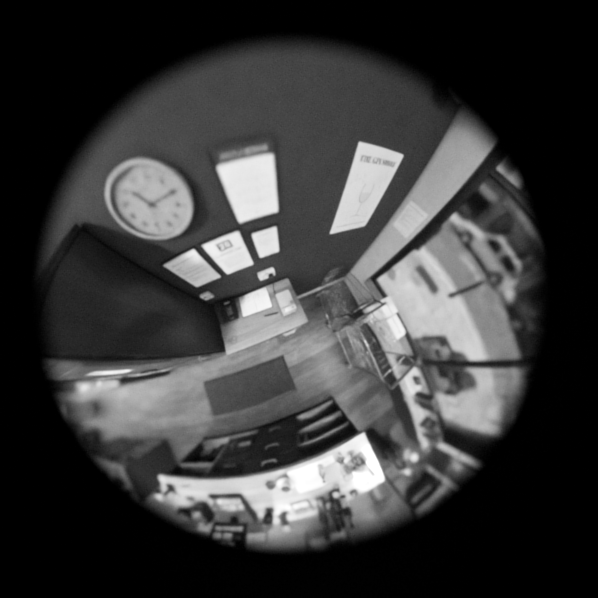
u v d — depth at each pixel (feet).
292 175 1.356
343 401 4.719
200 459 2.546
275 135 0.857
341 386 5.022
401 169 1.563
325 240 3.054
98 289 0.642
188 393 4.678
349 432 2.734
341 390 4.943
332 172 1.459
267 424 4.326
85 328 0.430
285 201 1.695
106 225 0.649
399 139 1.000
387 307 4.064
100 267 0.685
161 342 1.378
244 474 1.725
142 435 3.014
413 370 3.557
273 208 1.694
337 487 1.359
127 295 1.031
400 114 0.636
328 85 0.437
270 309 3.546
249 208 1.540
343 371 5.309
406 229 2.822
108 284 0.778
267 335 3.251
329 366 5.433
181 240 1.467
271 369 5.380
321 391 4.967
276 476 1.655
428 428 2.317
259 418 4.438
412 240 2.931
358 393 4.828
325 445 2.513
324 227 2.583
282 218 1.971
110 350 0.629
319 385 5.086
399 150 1.185
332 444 2.461
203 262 1.997
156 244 1.278
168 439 3.343
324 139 1.000
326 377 5.228
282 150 1.028
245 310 3.495
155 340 1.286
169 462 2.487
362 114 0.718
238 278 2.988
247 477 1.593
